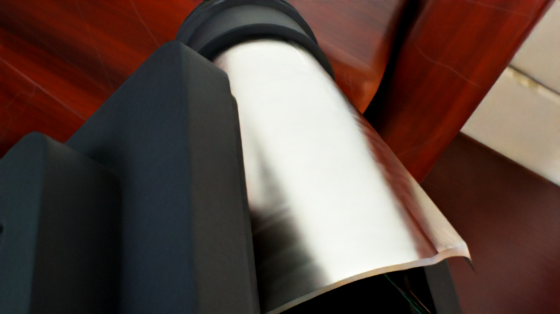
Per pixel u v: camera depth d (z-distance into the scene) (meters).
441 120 0.173
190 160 0.062
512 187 0.250
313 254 0.062
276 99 0.089
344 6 0.172
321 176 0.073
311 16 0.166
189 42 0.120
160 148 0.065
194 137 0.064
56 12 0.173
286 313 0.088
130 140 0.070
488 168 0.252
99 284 0.059
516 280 0.228
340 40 0.164
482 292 0.221
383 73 0.167
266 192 0.073
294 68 0.099
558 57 0.234
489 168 0.252
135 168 0.067
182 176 0.061
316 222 0.066
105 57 0.177
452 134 0.177
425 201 0.074
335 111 0.088
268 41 0.108
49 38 0.179
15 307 0.055
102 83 0.182
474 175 0.248
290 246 0.064
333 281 0.059
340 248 0.062
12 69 0.189
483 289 0.222
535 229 0.243
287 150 0.078
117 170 0.069
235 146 0.067
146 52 0.172
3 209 0.065
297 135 0.081
